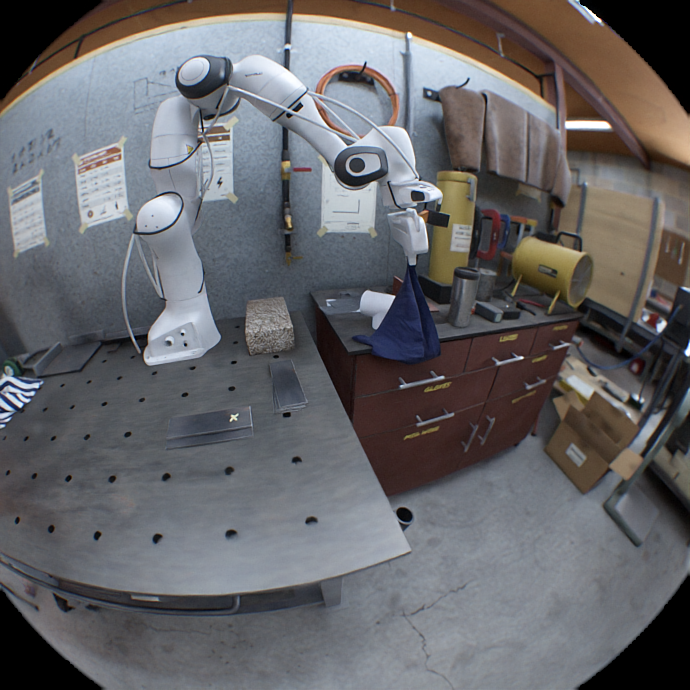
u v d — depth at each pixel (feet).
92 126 1.614
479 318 2.810
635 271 2.924
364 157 1.497
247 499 1.018
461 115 2.374
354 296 3.144
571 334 3.288
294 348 2.152
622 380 6.243
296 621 2.196
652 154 3.774
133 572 0.618
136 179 2.179
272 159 2.582
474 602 2.251
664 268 5.301
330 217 3.105
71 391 1.508
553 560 2.458
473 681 1.228
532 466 4.125
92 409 1.381
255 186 2.681
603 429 3.621
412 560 2.942
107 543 0.683
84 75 1.139
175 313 1.914
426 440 3.179
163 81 1.690
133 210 2.333
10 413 1.119
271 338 2.049
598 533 2.541
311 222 3.074
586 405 4.146
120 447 1.159
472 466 4.328
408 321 2.120
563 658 0.981
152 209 1.348
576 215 3.892
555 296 2.929
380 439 2.874
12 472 0.739
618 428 3.341
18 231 1.707
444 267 3.047
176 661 1.352
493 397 3.231
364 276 3.614
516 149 2.719
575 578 2.053
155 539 0.791
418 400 2.745
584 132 5.540
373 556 0.815
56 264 2.183
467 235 2.833
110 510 0.824
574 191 3.747
